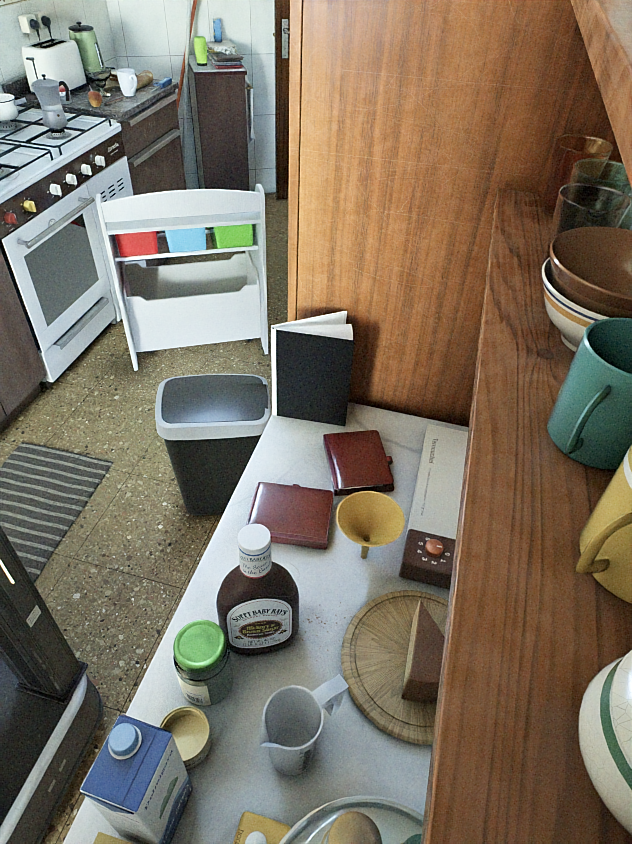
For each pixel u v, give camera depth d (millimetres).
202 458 1871
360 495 927
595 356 412
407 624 863
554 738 315
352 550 974
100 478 2207
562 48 759
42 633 1233
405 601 890
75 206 2409
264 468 1097
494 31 766
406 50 806
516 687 334
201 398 1815
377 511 929
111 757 565
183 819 690
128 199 2165
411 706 778
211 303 2639
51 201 2267
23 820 1251
